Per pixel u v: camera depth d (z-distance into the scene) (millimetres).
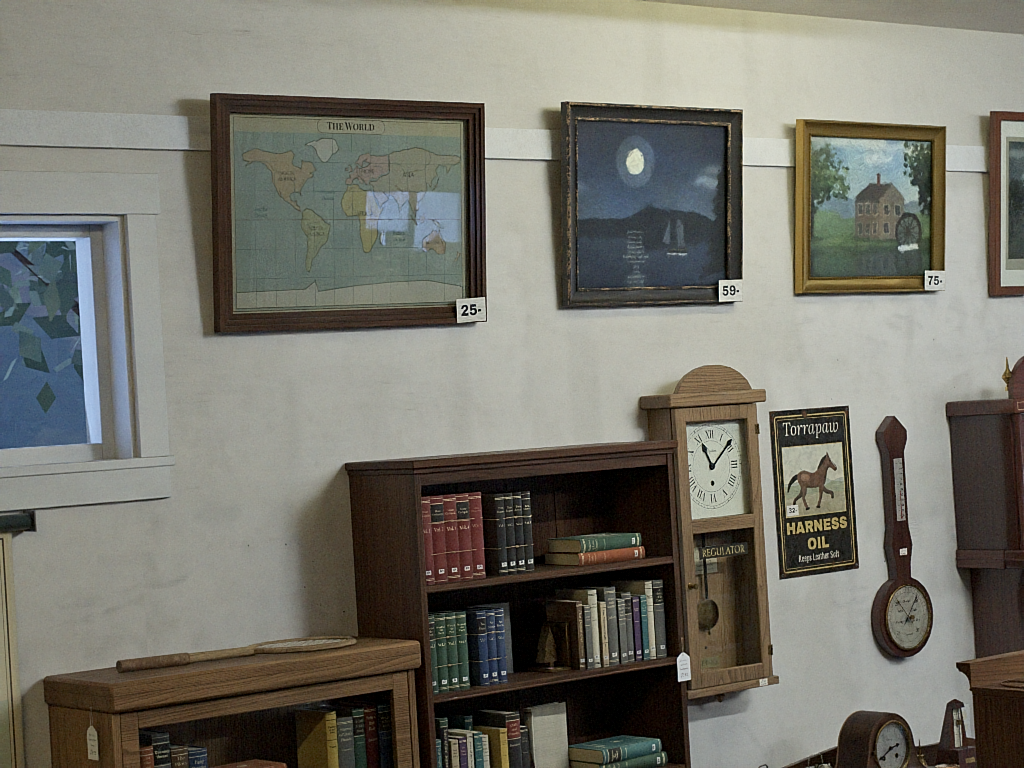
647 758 6299
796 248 7103
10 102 5451
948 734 7104
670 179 6748
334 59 6055
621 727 6547
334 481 5993
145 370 5630
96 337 5664
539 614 6399
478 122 6251
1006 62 7837
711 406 6708
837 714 7161
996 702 5611
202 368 5754
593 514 6543
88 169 5575
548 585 6425
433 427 6207
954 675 7521
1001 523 7406
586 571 6148
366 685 5650
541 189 6489
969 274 7662
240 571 5798
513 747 6004
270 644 5751
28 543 5429
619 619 6253
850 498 7239
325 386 5989
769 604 6992
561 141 6476
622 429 6643
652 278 6719
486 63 6383
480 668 5945
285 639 5791
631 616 6297
